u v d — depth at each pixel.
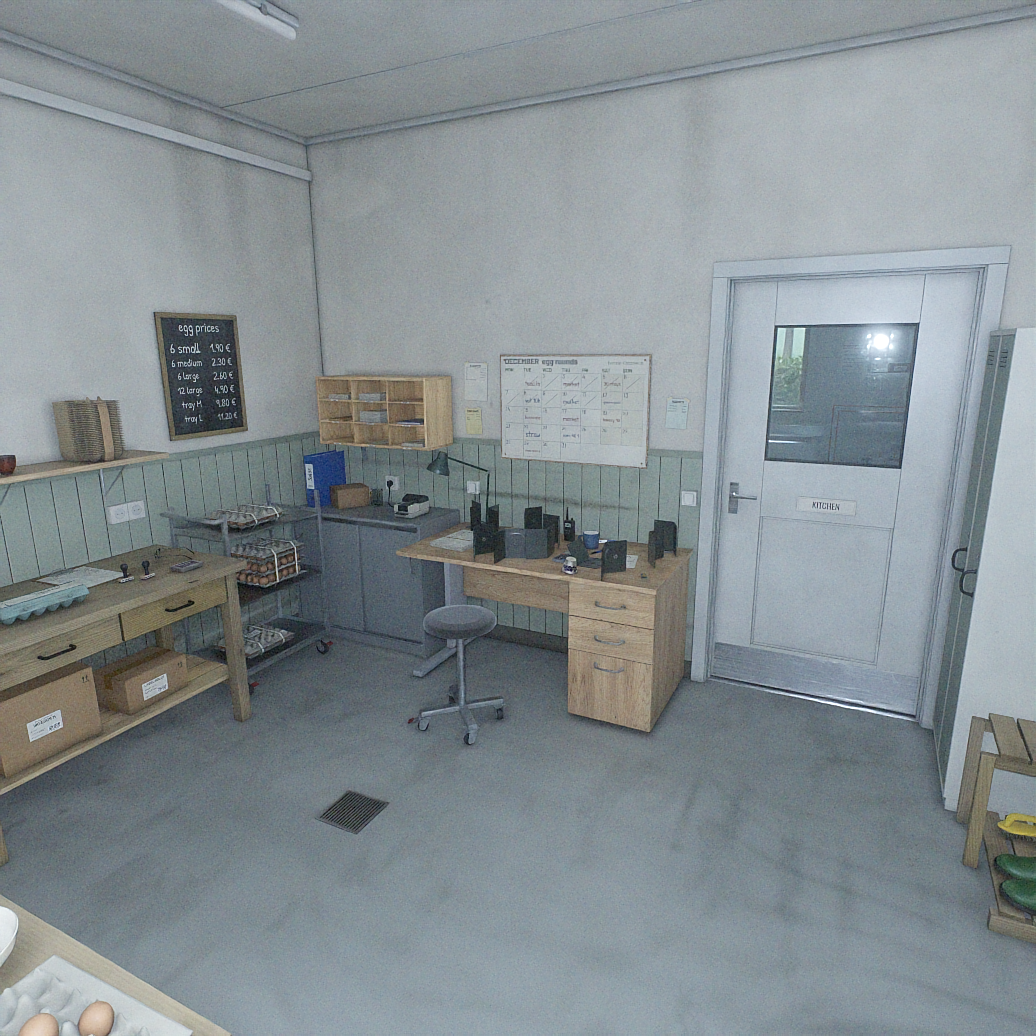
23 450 2.899
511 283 3.711
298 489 4.334
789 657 3.548
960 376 2.959
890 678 3.349
